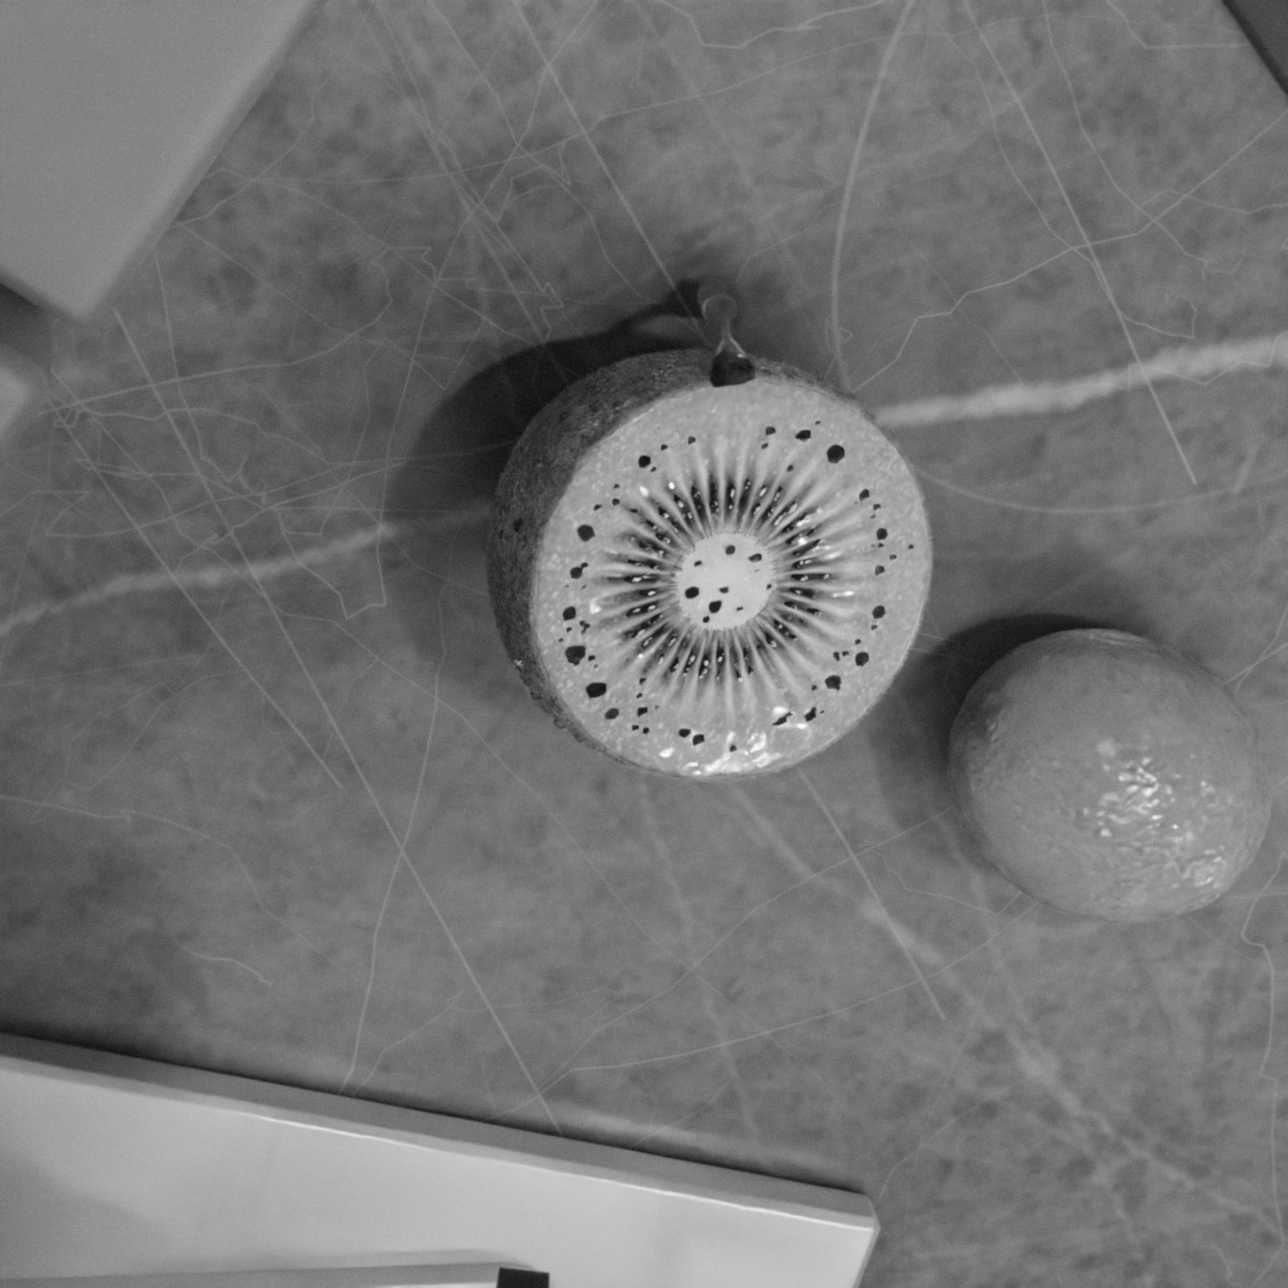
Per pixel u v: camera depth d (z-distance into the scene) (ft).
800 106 1.425
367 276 1.429
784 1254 1.610
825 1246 1.611
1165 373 1.493
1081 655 1.460
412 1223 1.577
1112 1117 1.640
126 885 1.524
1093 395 1.493
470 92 1.404
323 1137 1.553
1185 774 1.440
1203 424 1.505
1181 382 1.496
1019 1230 1.659
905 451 1.491
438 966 1.560
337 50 1.390
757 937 1.576
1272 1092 1.647
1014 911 1.589
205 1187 1.555
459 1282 1.574
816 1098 1.614
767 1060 1.603
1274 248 1.477
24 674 1.478
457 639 1.498
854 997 1.596
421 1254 1.584
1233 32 1.438
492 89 1.405
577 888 1.554
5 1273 1.559
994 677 1.476
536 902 1.554
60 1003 1.543
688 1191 1.592
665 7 1.401
